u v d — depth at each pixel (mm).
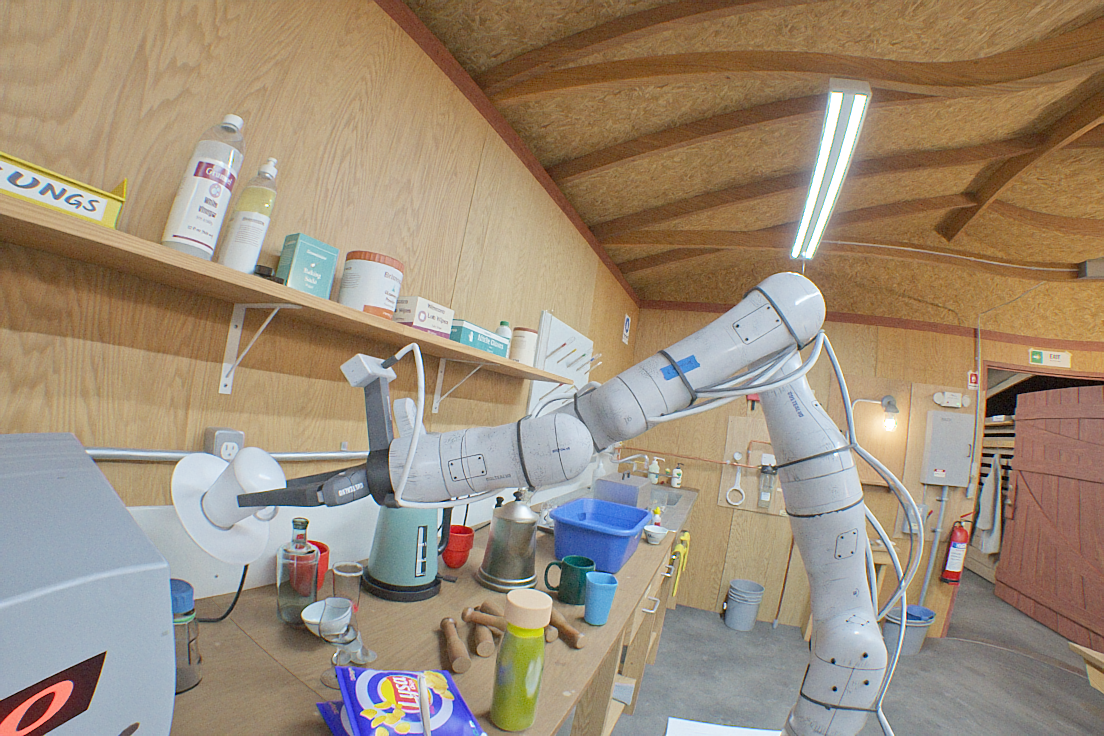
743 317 450
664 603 2110
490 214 1357
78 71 372
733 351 442
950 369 2421
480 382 1412
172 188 498
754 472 2878
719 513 2940
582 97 1434
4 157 255
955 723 1372
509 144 1406
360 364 398
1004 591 2670
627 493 1530
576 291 2117
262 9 537
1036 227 1944
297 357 785
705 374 443
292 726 375
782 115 1457
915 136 1587
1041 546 2393
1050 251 2042
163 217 496
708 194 2150
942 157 1657
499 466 413
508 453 413
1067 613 2167
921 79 768
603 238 2376
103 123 390
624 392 438
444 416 1250
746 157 1852
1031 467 2602
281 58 613
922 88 778
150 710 140
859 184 2077
